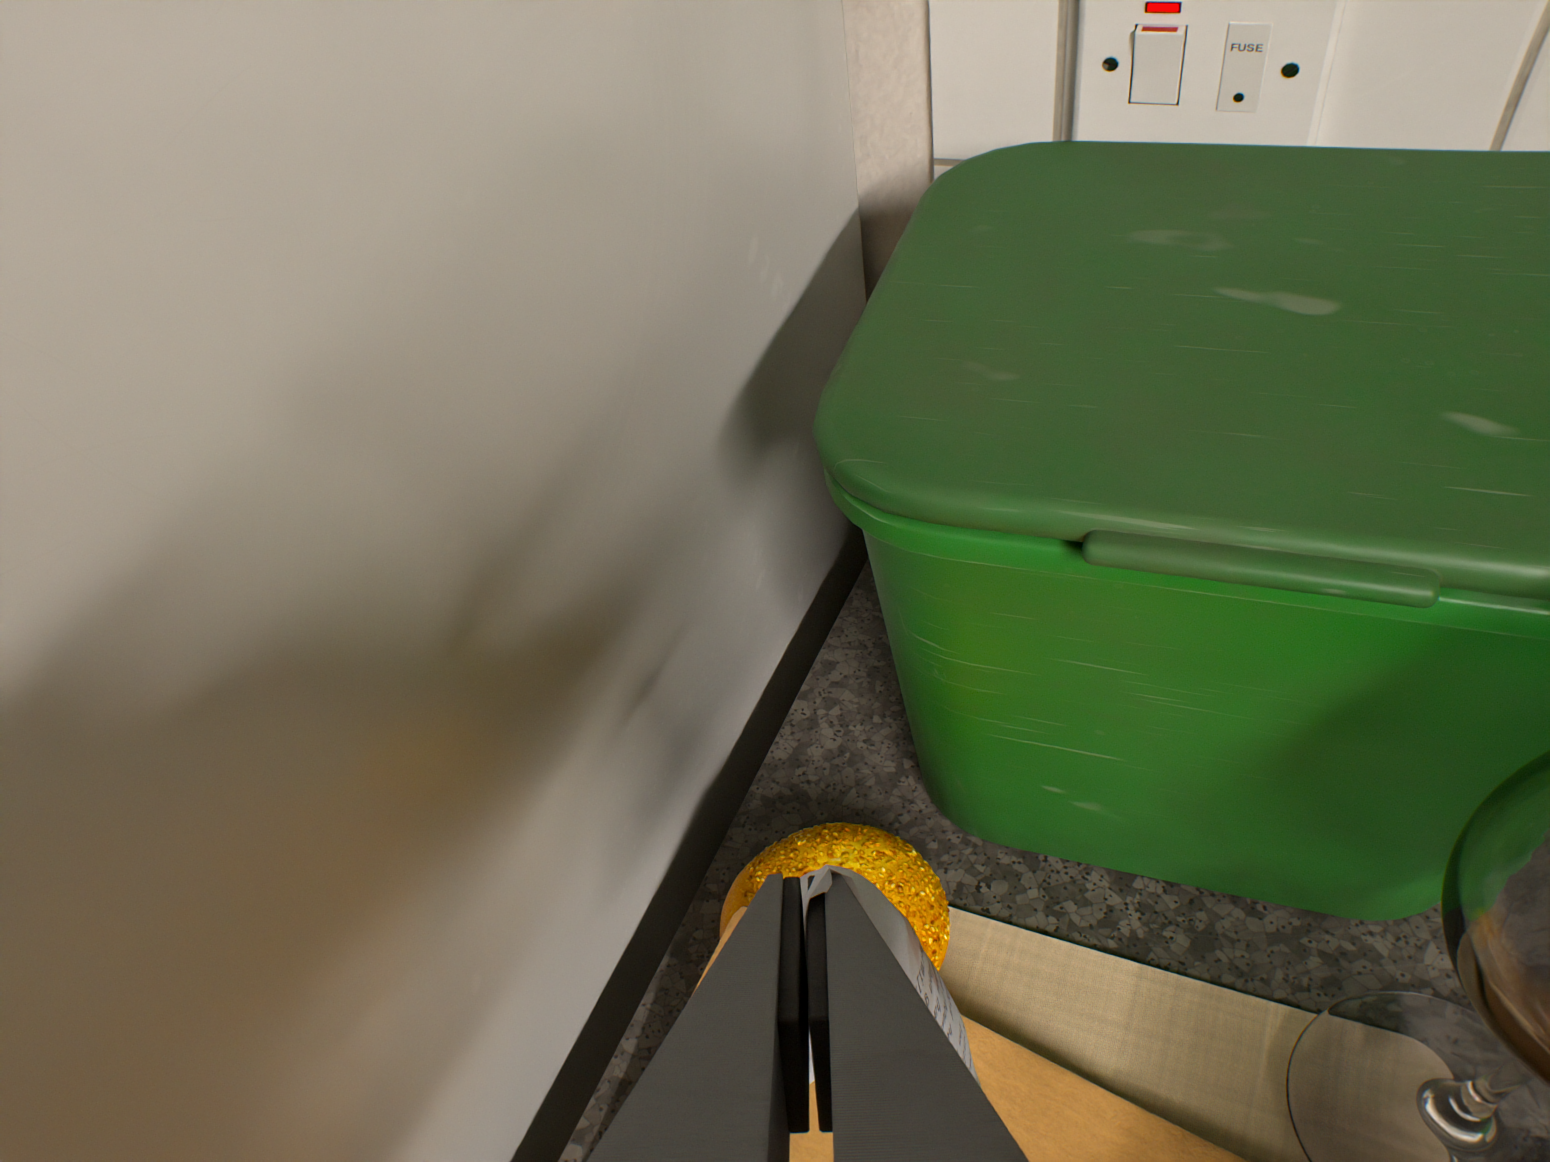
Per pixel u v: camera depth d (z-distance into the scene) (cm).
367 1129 31.7
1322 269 31.9
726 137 38.3
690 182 36.7
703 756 48.2
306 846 27.0
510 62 27.6
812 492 53.4
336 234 23.8
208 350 21.6
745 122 39.3
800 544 53.5
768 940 12.5
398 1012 31.9
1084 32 42.7
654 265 35.8
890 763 45.8
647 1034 39.4
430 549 28.8
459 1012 34.8
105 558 20.5
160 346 20.6
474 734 32.3
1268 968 38.1
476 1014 35.8
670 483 40.0
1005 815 40.3
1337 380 28.5
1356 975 37.5
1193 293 31.9
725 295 40.7
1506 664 26.8
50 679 20.0
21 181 17.7
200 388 21.6
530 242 29.8
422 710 29.9
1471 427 26.7
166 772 22.8
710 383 41.1
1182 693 31.5
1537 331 28.8
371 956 30.2
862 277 53.2
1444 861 34.6
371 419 25.9
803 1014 12.1
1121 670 31.6
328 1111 29.9
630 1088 38.2
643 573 39.6
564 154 30.3
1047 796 38.3
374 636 27.6
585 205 31.7
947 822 43.6
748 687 51.3
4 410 18.3
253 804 25.2
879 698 48.2
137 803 22.3
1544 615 24.4
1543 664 26.4
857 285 52.8
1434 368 28.3
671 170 35.5
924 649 34.3
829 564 58.1
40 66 17.6
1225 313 31.0
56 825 20.8
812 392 50.6
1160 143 38.1
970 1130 9.0
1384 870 35.5
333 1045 29.6
